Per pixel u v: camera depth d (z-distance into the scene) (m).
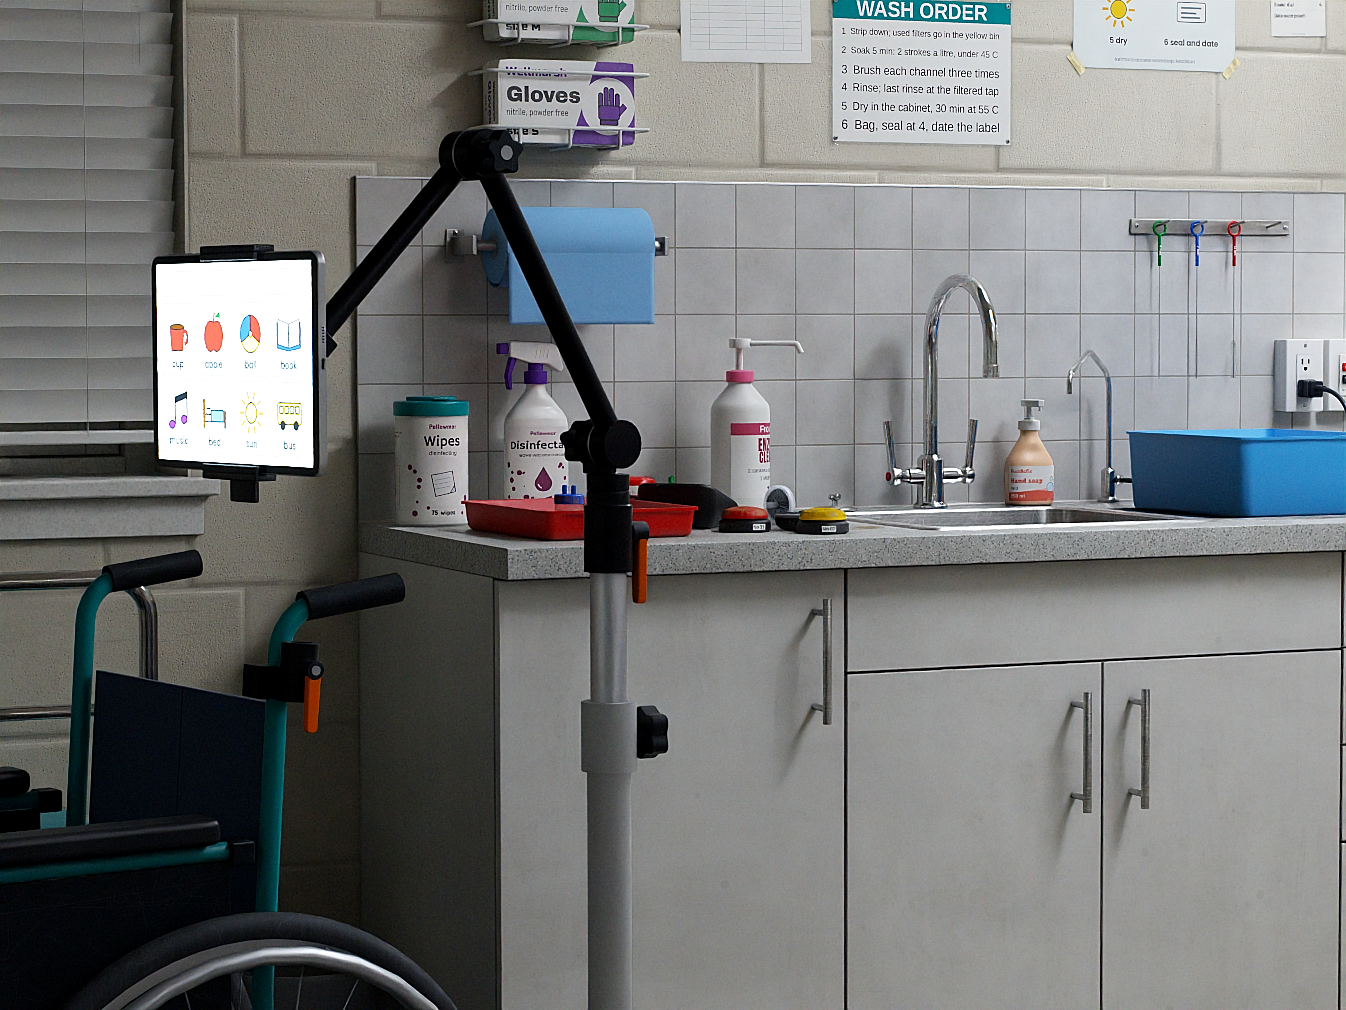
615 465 2.803
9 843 3.096
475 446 4.819
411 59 4.760
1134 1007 4.642
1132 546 4.560
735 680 4.371
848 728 4.441
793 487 5.028
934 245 5.104
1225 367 5.326
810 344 5.028
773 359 5.004
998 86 5.139
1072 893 4.593
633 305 4.774
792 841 4.416
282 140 4.689
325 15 4.709
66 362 4.605
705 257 4.951
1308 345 5.344
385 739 4.666
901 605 4.464
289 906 4.749
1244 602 4.683
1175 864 4.658
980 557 4.466
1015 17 5.151
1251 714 4.697
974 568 4.506
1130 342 5.253
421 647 4.513
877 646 4.453
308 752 4.749
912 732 4.480
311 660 3.225
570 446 2.842
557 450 4.758
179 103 4.651
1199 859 4.673
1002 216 5.149
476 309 4.810
